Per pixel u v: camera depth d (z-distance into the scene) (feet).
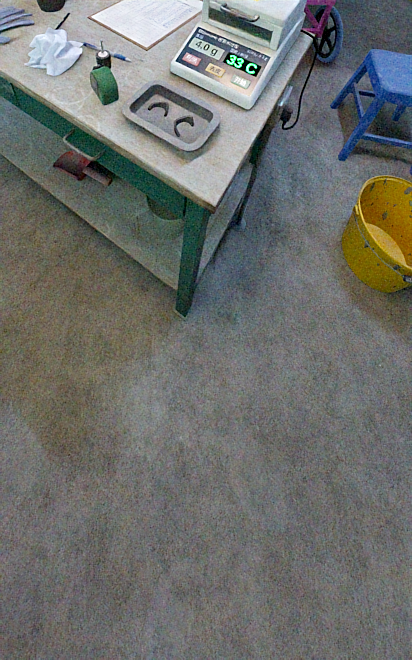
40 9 3.102
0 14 2.903
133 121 2.062
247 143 2.119
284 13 2.303
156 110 2.254
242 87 2.305
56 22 2.963
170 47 2.826
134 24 3.024
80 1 3.274
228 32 2.581
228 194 3.941
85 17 3.064
